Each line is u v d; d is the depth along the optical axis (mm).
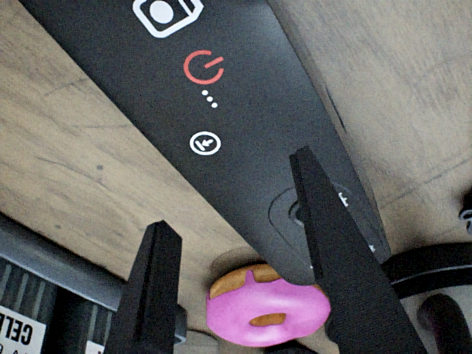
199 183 163
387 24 159
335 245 58
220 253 288
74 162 218
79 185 232
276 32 114
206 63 122
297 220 179
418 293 280
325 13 156
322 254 58
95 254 289
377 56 171
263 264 288
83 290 277
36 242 263
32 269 251
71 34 112
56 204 245
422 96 187
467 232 255
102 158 216
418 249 294
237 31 114
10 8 148
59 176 226
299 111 136
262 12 109
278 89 130
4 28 154
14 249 246
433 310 222
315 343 439
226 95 131
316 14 157
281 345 439
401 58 171
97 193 238
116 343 68
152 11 108
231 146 148
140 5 106
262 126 141
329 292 52
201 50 118
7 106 186
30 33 158
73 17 108
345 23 159
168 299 79
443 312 214
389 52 169
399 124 201
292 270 216
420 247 292
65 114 192
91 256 291
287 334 320
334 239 58
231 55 120
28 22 154
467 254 281
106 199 242
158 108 134
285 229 186
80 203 245
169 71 124
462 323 204
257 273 282
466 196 247
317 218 64
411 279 289
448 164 224
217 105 134
